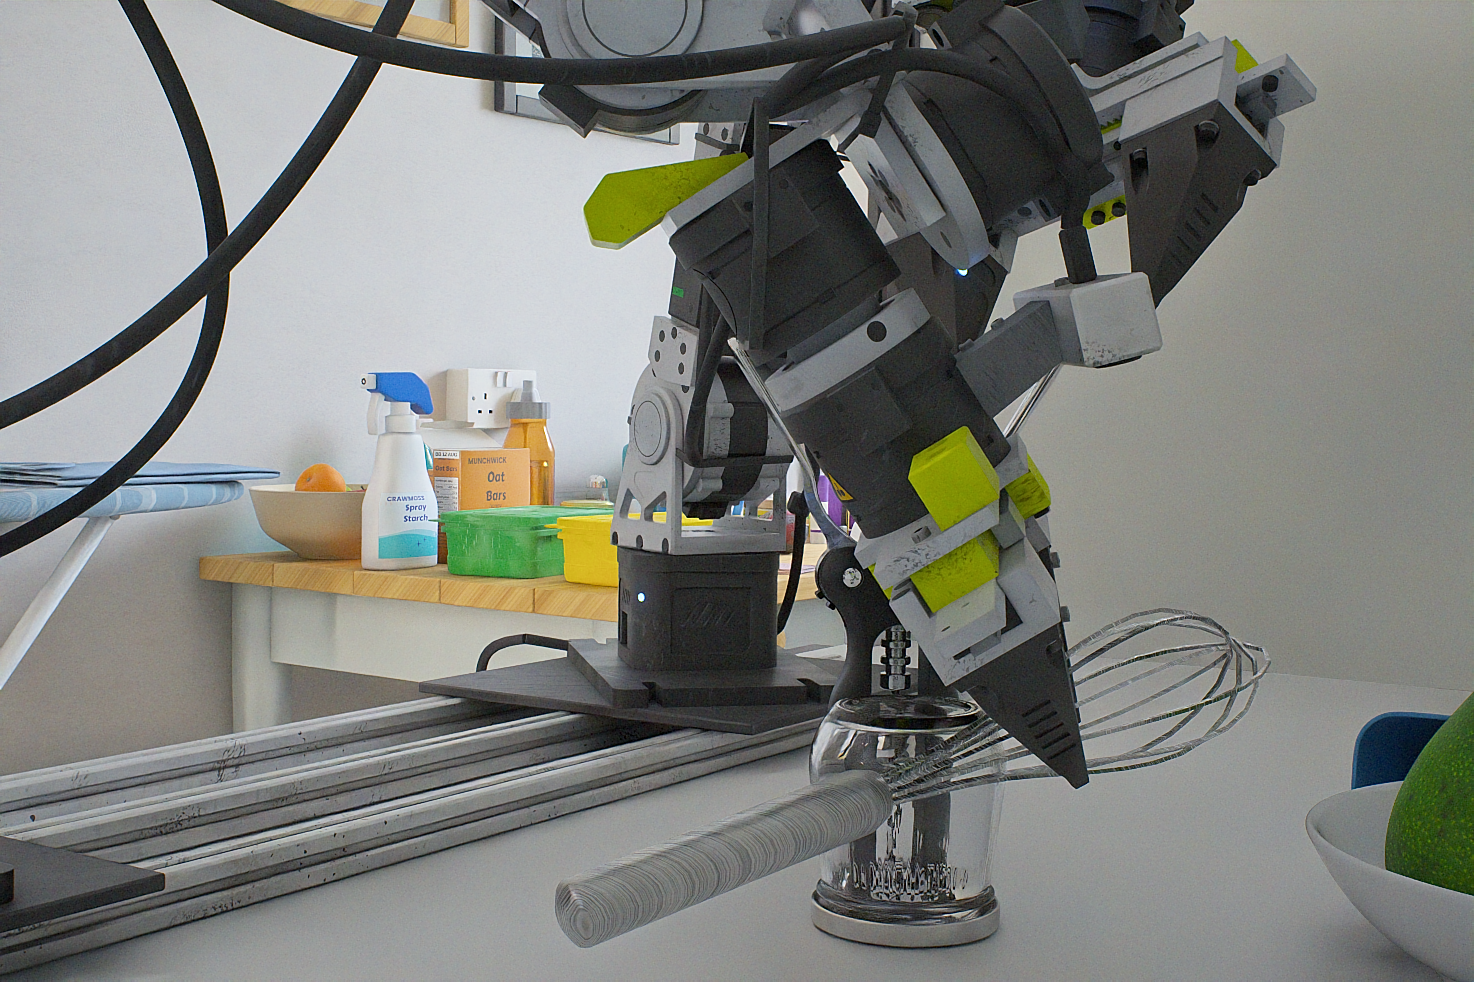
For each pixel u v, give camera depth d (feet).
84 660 7.153
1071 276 1.962
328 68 8.029
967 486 1.787
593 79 1.620
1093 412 4.528
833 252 1.904
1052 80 1.896
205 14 7.499
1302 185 4.228
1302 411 4.244
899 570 1.807
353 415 8.217
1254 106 2.144
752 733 3.041
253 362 7.759
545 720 3.191
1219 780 3.053
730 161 1.918
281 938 2.100
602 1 1.830
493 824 2.596
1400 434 4.125
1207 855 2.540
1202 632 4.392
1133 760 3.217
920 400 1.920
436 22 8.445
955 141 1.901
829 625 7.330
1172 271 2.144
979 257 1.968
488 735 3.017
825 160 1.921
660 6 1.833
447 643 6.870
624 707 3.180
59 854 2.124
